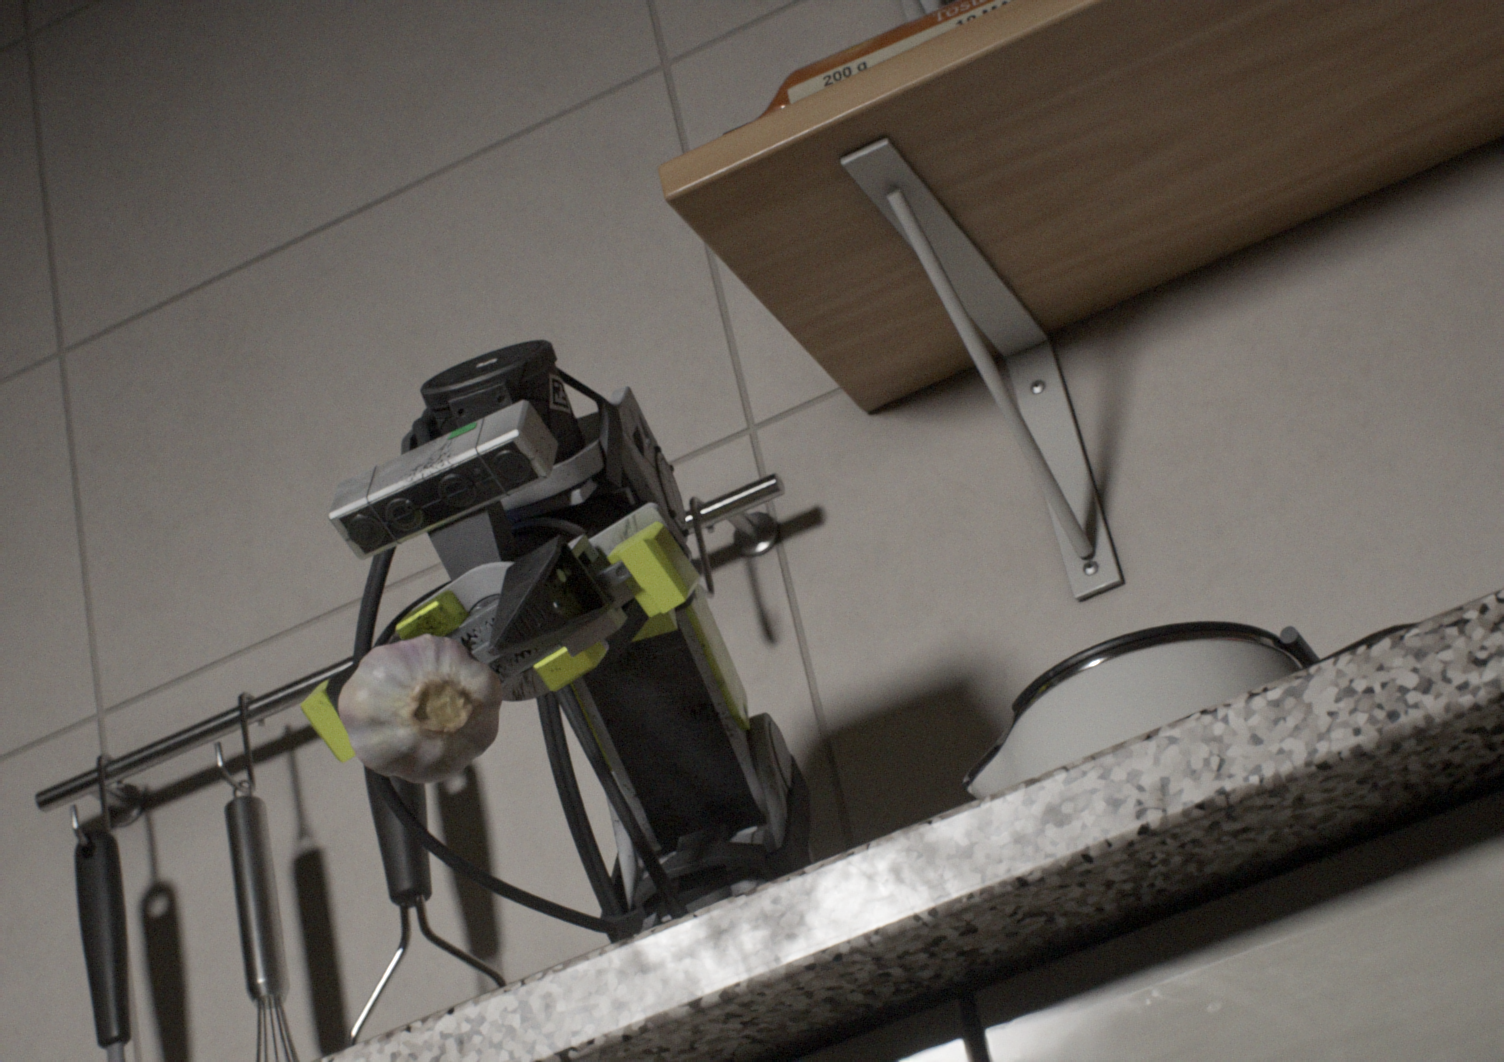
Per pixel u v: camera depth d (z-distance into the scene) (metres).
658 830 1.600
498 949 1.733
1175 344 1.708
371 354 1.938
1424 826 0.911
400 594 1.856
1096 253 1.690
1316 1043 0.899
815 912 0.934
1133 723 1.288
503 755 1.782
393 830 1.701
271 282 1.995
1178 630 1.311
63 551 1.978
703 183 1.589
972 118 1.585
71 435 2.016
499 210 1.941
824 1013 0.954
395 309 1.944
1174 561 1.657
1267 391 1.674
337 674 1.367
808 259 1.651
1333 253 1.690
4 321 2.079
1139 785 0.908
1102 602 1.665
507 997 0.966
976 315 1.707
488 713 1.286
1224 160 1.646
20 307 2.078
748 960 0.937
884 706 1.694
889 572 1.725
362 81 2.031
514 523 1.495
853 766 1.687
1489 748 0.895
